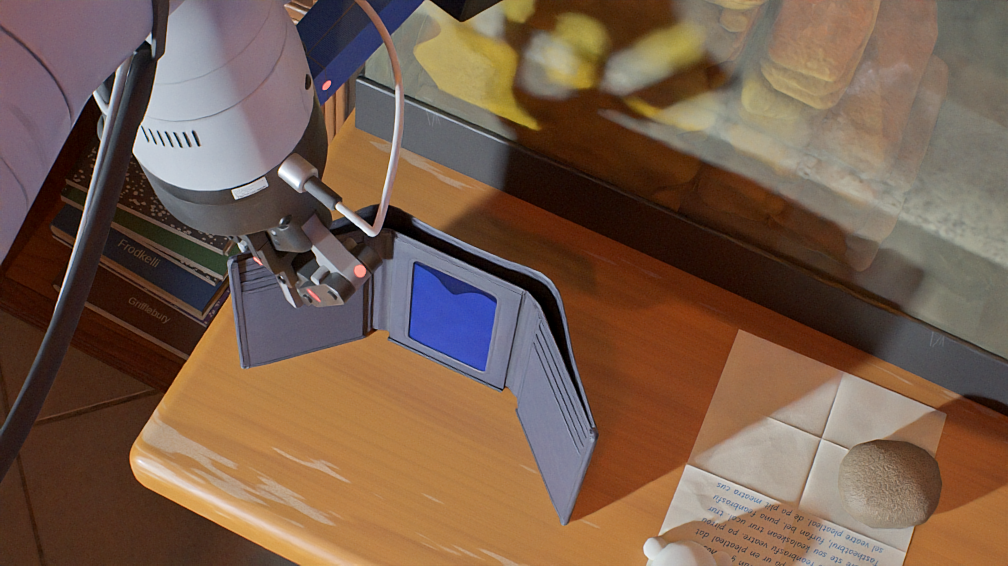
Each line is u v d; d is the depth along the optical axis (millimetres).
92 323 1549
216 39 471
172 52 467
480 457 768
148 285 1539
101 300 1541
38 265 1579
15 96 343
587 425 671
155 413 767
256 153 538
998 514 776
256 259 655
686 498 766
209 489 746
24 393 384
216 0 462
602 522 755
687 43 721
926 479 757
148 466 752
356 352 793
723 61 722
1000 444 798
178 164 533
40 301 1556
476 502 755
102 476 1546
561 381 690
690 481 771
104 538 1511
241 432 763
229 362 783
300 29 601
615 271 833
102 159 409
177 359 1537
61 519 1517
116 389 1600
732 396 799
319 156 587
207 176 541
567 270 831
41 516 1516
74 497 1531
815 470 780
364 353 793
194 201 562
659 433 784
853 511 755
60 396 1589
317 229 616
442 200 847
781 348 817
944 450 793
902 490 751
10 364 1603
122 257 1529
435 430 774
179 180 547
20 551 1493
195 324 1537
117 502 1533
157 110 501
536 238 840
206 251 1511
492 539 746
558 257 835
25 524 1509
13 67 342
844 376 811
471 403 784
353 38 597
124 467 1554
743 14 704
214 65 481
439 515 750
